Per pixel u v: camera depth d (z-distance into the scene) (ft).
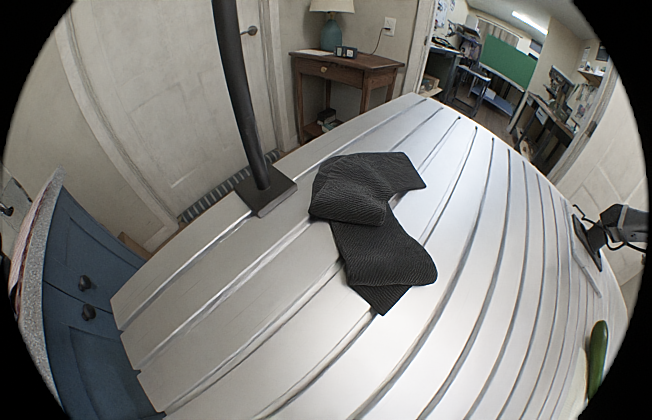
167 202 3.365
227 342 0.459
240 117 0.485
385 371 0.422
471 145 1.122
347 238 0.658
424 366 0.418
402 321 0.508
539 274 0.536
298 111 4.111
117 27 0.748
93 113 1.152
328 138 1.011
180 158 3.136
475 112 7.010
